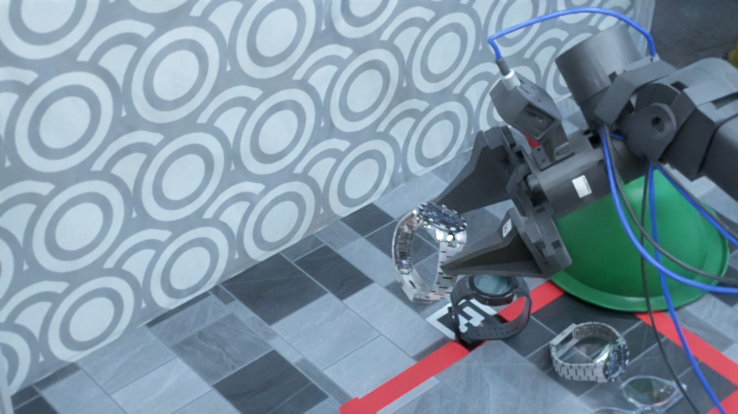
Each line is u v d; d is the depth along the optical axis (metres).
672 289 1.541
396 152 1.645
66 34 1.218
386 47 1.533
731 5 3.446
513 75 1.030
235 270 1.547
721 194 1.692
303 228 1.594
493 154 1.131
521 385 1.429
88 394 1.402
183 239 1.460
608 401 1.415
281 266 1.565
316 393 1.412
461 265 1.085
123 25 1.257
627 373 1.448
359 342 1.472
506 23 1.668
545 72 1.782
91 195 1.336
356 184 1.622
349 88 1.525
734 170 0.976
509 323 1.492
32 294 1.348
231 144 1.438
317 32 1.442
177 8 1.292
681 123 0.991
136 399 1.399
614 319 1.512
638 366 1.456
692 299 1.526
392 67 1.559
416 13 1.540
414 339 1.478
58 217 1.321
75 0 1.206
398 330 1.488
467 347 1.471
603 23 1.820
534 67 1.759
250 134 1.450
